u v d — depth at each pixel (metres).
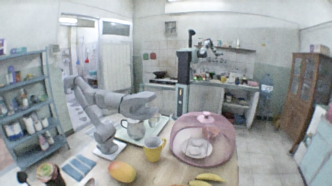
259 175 1.037
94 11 1.793
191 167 0.512
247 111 2.144
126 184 0.409
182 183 0.428
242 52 2.165
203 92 2.147
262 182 0.931
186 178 0.452
